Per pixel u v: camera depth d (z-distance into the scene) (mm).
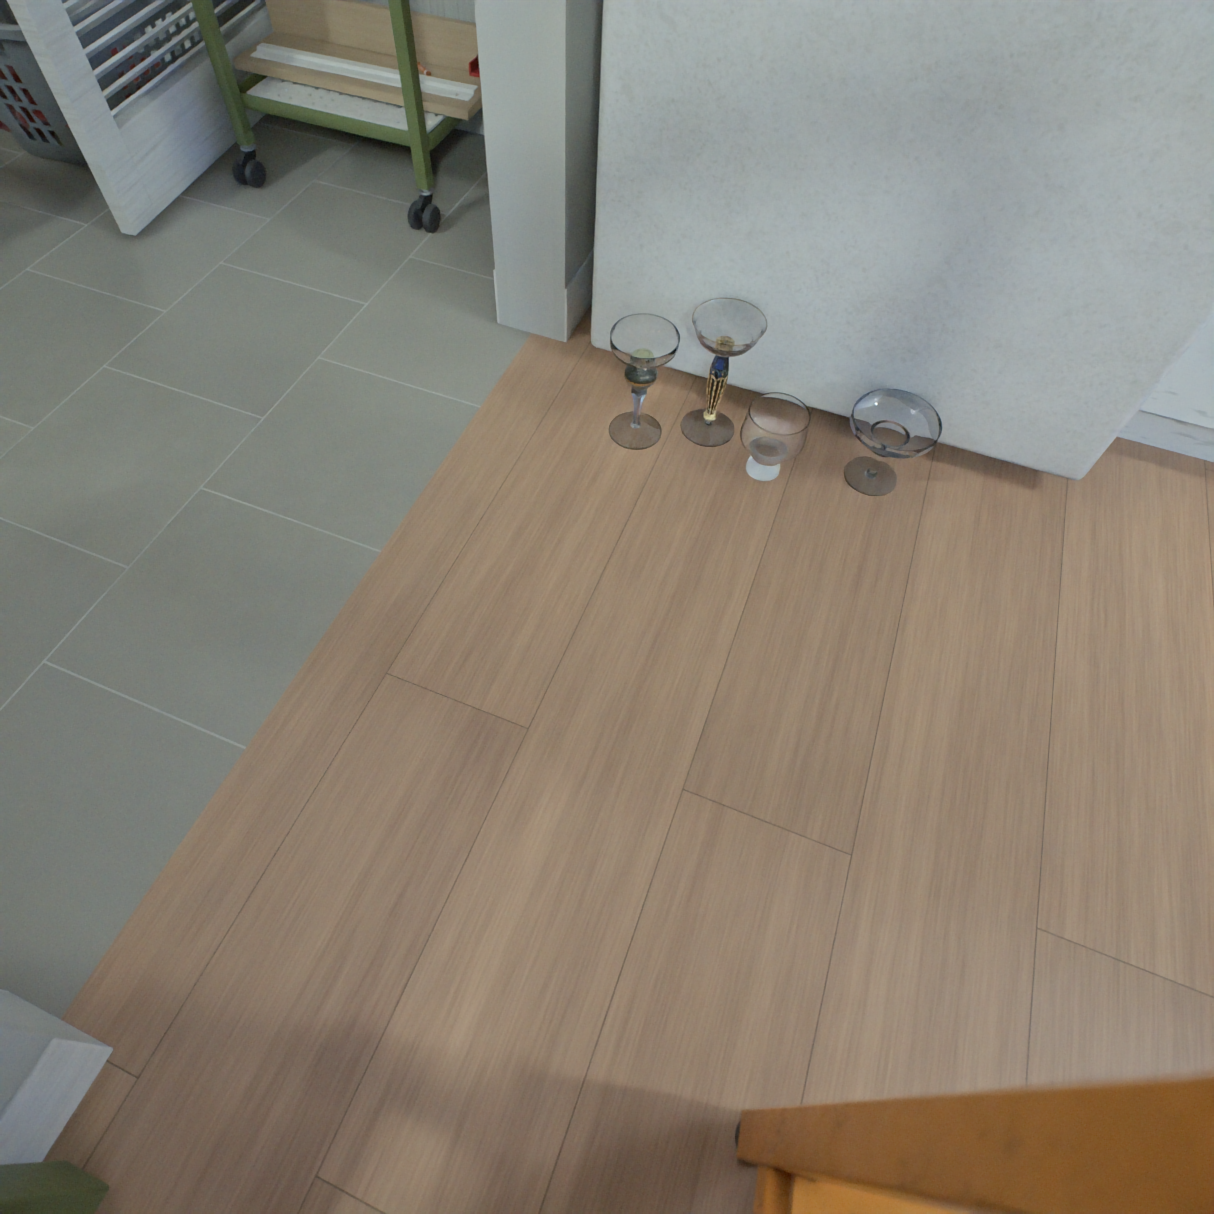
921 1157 334
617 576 1042
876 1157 380
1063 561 1069
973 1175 289
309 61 1478
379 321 1332
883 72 808
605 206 1042
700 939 792
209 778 877
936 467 1163
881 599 1028
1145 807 878
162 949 778
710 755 903
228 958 775
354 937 788
